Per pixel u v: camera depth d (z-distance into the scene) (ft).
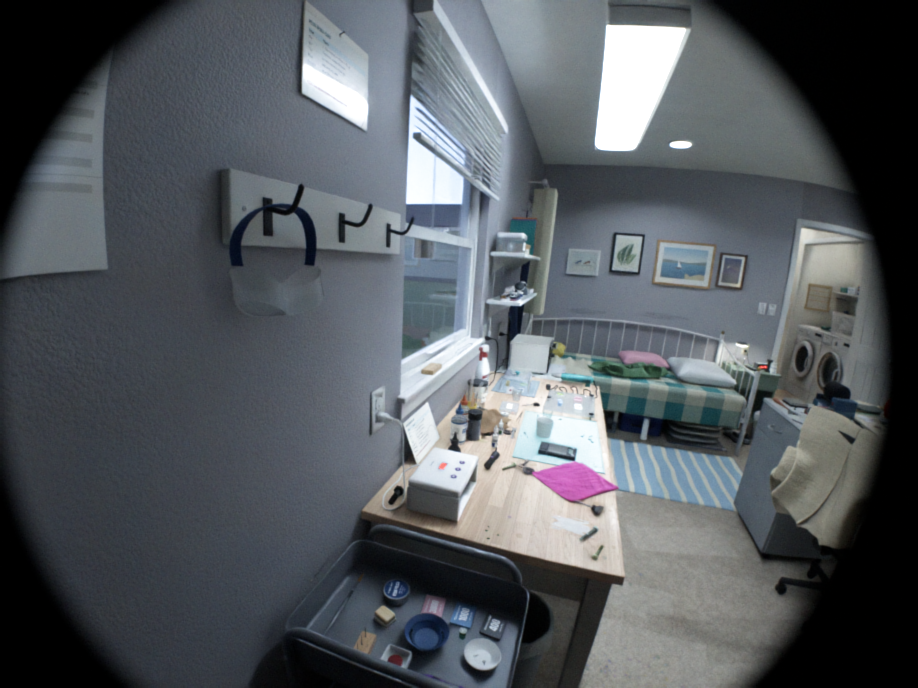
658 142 9.543
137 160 1.259
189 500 1.682
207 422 1.742
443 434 4.817
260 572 2.193
